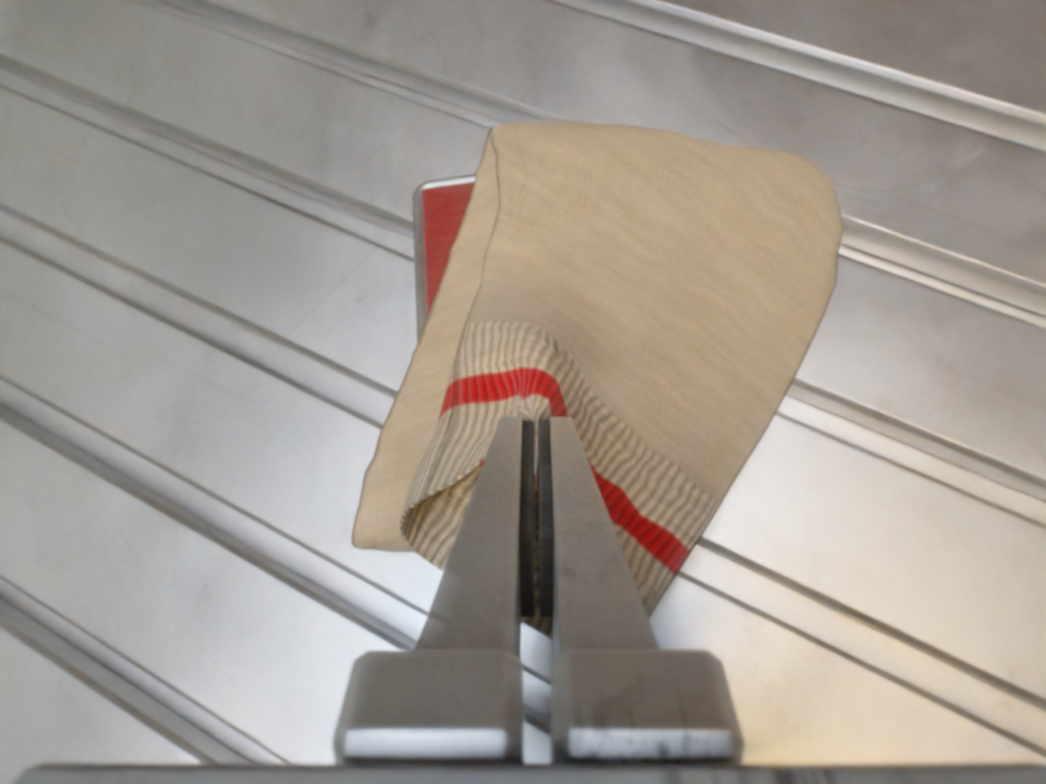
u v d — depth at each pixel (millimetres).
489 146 187
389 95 219
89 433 217
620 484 150
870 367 178
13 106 239
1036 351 173
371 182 212
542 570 106
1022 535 164
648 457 157
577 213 176
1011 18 196
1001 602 161
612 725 65
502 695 68
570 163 175
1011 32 195
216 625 185
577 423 148
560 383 144
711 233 177
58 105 252
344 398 209
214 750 182
